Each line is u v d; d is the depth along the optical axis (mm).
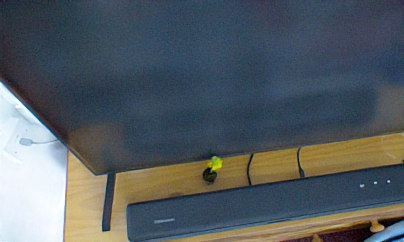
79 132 537
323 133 704
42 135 893
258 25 374
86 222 742
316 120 637
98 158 643
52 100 445
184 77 443
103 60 388
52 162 964
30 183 870
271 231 732
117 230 733
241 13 354
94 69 400
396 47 455
